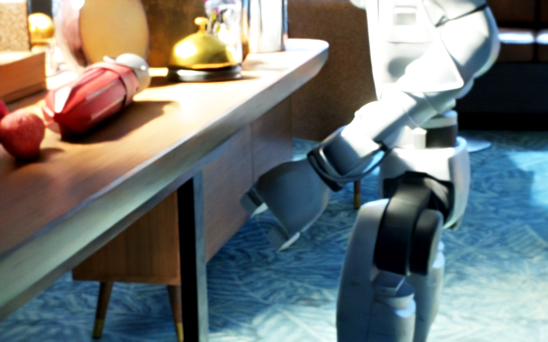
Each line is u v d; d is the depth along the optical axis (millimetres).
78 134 1130
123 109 1247
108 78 1202
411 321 1693
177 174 1152
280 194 1575
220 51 1457
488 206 4543
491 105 5919
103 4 1446
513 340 3185
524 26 6342
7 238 803
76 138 1136
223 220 3482
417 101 1527
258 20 1705
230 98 1339
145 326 3359
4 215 863
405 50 1650
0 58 1359
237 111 1308
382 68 1680
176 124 1193
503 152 5472
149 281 3155
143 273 3154
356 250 1655
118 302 3565
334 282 3699
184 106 1295
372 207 1668
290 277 3758
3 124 1040
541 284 3631
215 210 3399
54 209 876
